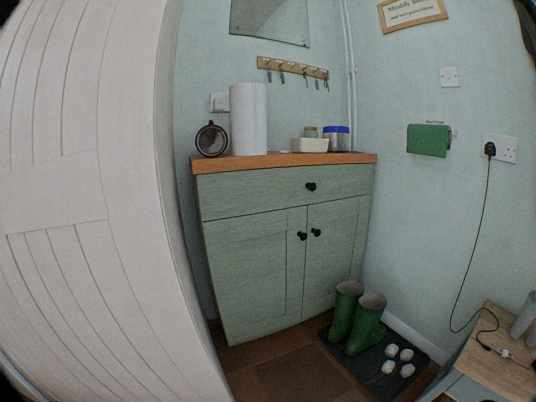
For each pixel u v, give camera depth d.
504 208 0.381
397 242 0.850
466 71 0.405
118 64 0.173
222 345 0.834
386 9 0.581
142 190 0.236
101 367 0.231
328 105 1.026
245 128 0.590
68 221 0.186
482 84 0.366
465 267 0.528
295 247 0.774
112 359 0.246
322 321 1.001
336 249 0.899
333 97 1.028
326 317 1.028
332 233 0.859
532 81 0.160
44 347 0.137
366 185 0.878
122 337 0.255
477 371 0.187
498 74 0.287
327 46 0.930
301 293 0.860
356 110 0.966
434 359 0.568
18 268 0.124
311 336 0.901
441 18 0.377
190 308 0.336
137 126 0.213
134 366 0.274
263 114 0.607
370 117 0.894
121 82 0.184
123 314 0.253
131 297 0.257
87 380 0.202
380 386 0.543
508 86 0.268
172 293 0.286
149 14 0.165
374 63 0.780
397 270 0.852
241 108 0.574
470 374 0.200
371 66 0.802
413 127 0.617
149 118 0.218
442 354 0.536
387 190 0.879
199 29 0.642
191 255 0.890
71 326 0.195
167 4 0.182
